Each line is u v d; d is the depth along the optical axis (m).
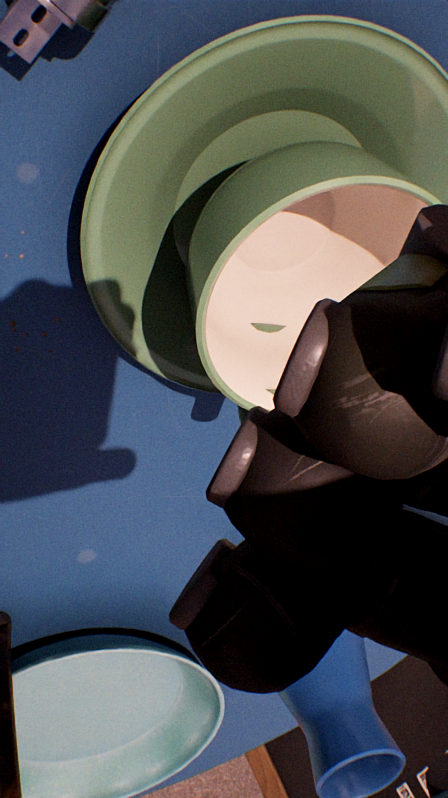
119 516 0.397
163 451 0.379
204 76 0.262
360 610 0.097
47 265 0.308
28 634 0.433
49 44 0.262
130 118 0.263
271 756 1.256
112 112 0.280
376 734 0.368
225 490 0.076
